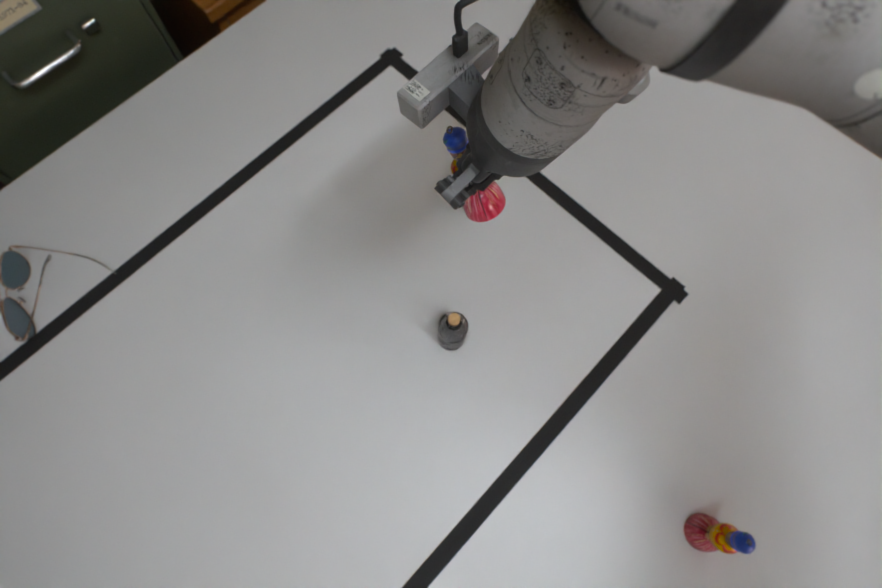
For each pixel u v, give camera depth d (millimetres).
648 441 703
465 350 737
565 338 744
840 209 813
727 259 785
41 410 704
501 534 666
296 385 719
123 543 656
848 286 775
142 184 809
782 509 679
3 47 765
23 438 692
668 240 793
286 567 650
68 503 669
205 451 691
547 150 343
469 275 771
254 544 658
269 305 753
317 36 900
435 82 396
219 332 740
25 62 800
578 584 650
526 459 693
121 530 660
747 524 673
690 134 851
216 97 859
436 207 804
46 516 664
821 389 728
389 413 709
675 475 690
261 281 764
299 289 761
